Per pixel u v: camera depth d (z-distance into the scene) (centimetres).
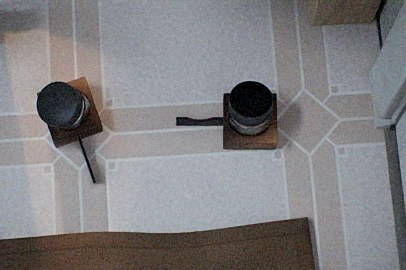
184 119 106.6
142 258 104.1
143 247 104.4
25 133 108.2
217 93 109.6
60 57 110.3
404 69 95.7
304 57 110.7
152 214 106.2
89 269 103.7
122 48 110.7
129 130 108.4
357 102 109.5
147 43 110.8
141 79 109.8
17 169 107.2
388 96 103.0
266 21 111.7
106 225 105.8
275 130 106.2
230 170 107.5
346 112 109.2
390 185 107.3
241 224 106.1
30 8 111.7
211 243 104.6
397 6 102.7
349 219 106.3
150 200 106.6
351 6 107.3
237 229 105.0
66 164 107.4
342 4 106.6
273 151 108.0
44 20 111.3
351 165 107.8
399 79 98.0
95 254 104.1
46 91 104.0
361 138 108.5
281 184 107.2
